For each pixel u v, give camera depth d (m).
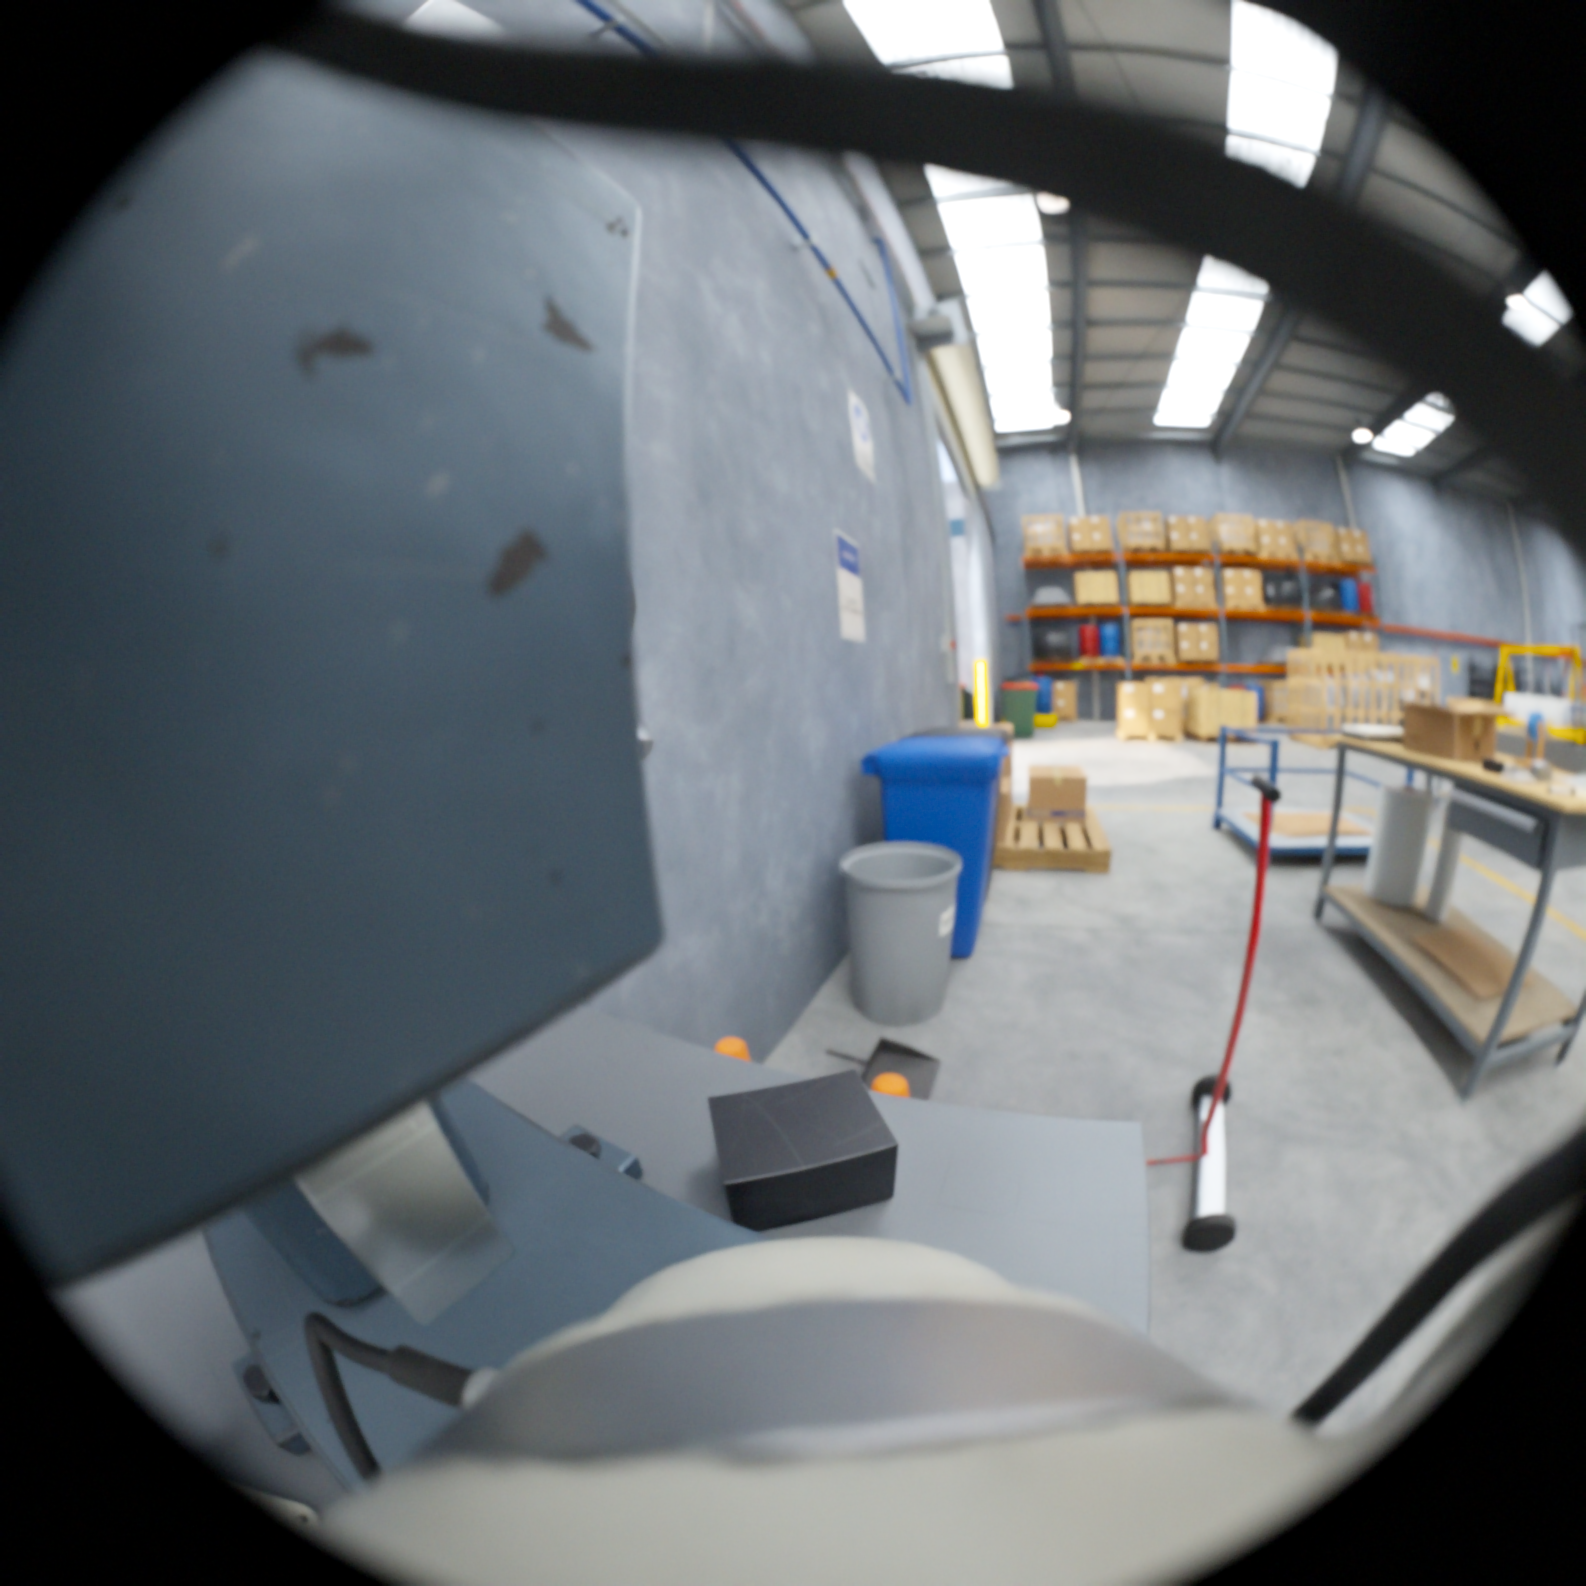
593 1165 0.172
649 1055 0.334
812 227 1.802
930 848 1.845
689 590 1.144
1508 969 0.526
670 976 1.096
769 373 1.451
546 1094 0.285
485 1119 0.191
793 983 1.679
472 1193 0.058
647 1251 0.132
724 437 1.238
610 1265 0.124
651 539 1.015
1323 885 1.607
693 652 1.168
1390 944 1.029
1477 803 0.622
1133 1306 0.111
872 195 3.275
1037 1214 0.177
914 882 1.512
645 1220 0.147
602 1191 0.159
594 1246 0.132
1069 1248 0.153
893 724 2.779
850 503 2.164
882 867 1.899
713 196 1.048
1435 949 0.853
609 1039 0.351
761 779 1.468
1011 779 3.554
